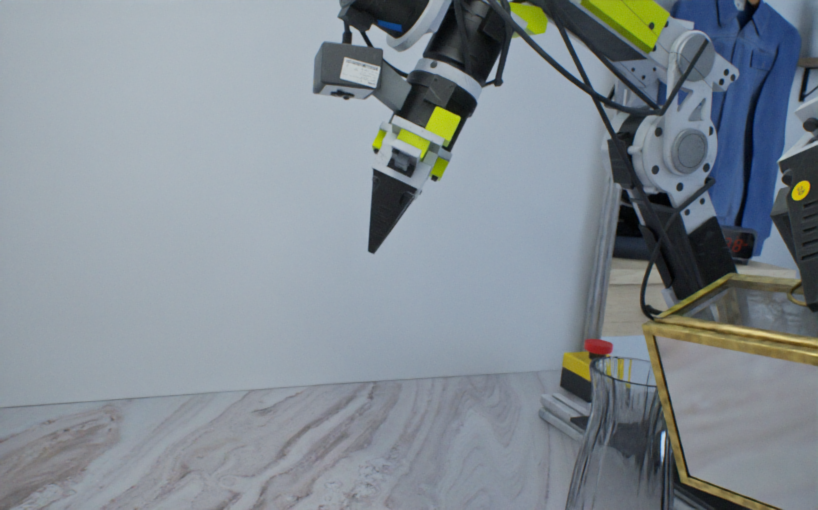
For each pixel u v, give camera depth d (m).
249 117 0.916
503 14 0.539
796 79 2.196
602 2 0.618
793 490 0.280
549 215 1.123
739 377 0.280
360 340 1.035
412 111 0.587
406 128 0.542
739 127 2.043
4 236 0.835
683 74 0.661
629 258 1.440
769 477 0.287
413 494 0.742
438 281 1.067
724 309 0.342
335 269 0.999
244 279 0.952
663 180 0.689
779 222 0.394
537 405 1.020
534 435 0.916
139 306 0.907
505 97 1.054
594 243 1.167
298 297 0.986
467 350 1.110
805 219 0.292
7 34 0.800
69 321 0.879
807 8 2.159
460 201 1.057
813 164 0.299
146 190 0.885
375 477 0.770
